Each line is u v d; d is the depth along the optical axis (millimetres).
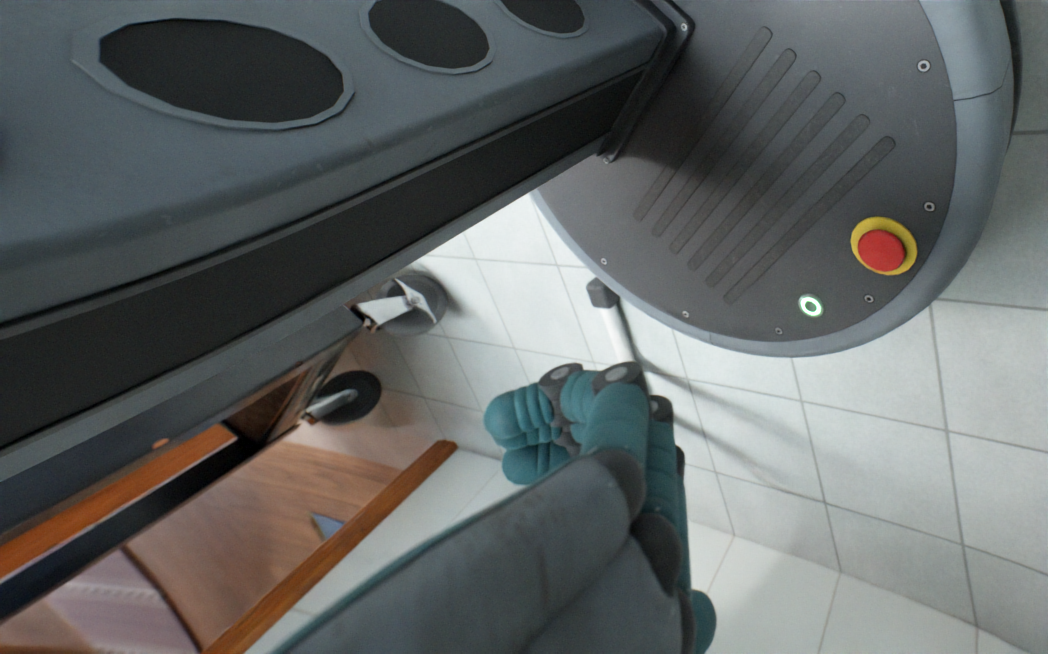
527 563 104
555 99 345
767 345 526
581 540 111
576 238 578
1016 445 726
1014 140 573
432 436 1489
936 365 728
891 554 915
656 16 409
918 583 915
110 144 204
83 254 190
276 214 226
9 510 821
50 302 198
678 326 569
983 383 709
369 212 273
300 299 285
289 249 248
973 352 696
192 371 272
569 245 590
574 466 120
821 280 467
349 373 1449
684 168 479
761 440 940
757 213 466
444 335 1248
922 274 425
